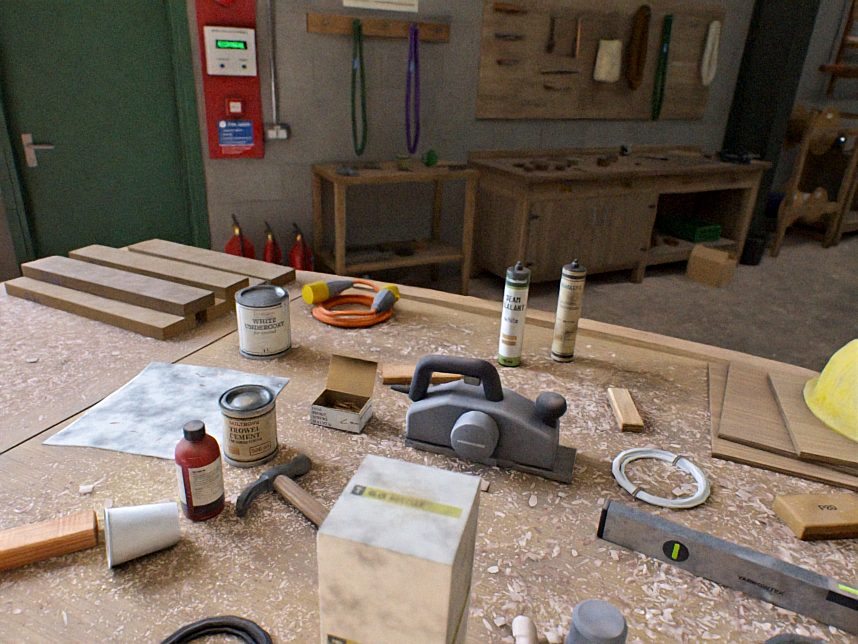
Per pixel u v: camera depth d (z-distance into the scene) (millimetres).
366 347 1375
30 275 1579
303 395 1170
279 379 1221
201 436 811
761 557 760
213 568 769
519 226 4059
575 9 4388
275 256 3767
